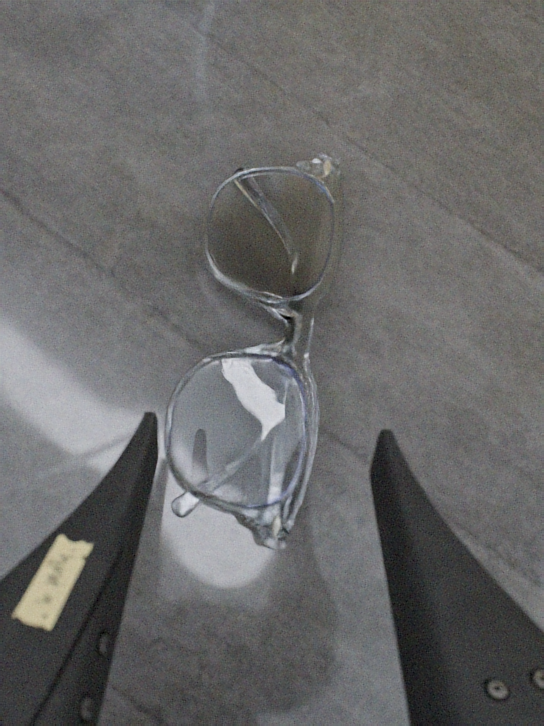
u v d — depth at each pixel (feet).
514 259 0.815
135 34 0.826
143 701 0.630
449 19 0.901
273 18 0.861
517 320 0.793
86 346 0.713
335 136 0.827
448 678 0.343
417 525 0.436
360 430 0.730
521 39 0.909
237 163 0.798
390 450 0.507
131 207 0.763
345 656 0.666
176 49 0.828
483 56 0.892
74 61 0.804
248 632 0.659
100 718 0.621
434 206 0.819
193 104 0.811
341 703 0.654
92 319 0.722
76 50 0.808
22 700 0.309
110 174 0.771
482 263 0.807
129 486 0.448
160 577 0.662
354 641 0.671
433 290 0.788
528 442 0.754
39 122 0.776
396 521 0.456
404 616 0.416
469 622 0.370
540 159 0.860
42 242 0.737
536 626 0.373
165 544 0.671
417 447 0.734
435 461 0.733
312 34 0.863
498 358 0.776
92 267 0.738
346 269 0.780
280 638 0.662
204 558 0.672
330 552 0.691
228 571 0.672
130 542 0.437
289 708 0.646
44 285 0.725
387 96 0.853
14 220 0.740
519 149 0.860
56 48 0.805
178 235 0.762
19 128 0.770
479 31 0.903
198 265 0.756
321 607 0.675
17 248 0.732
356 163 0.820
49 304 0.720
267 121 0.819
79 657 0.336
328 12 0.876
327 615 0.674
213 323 0.740
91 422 0.693
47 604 0.355
